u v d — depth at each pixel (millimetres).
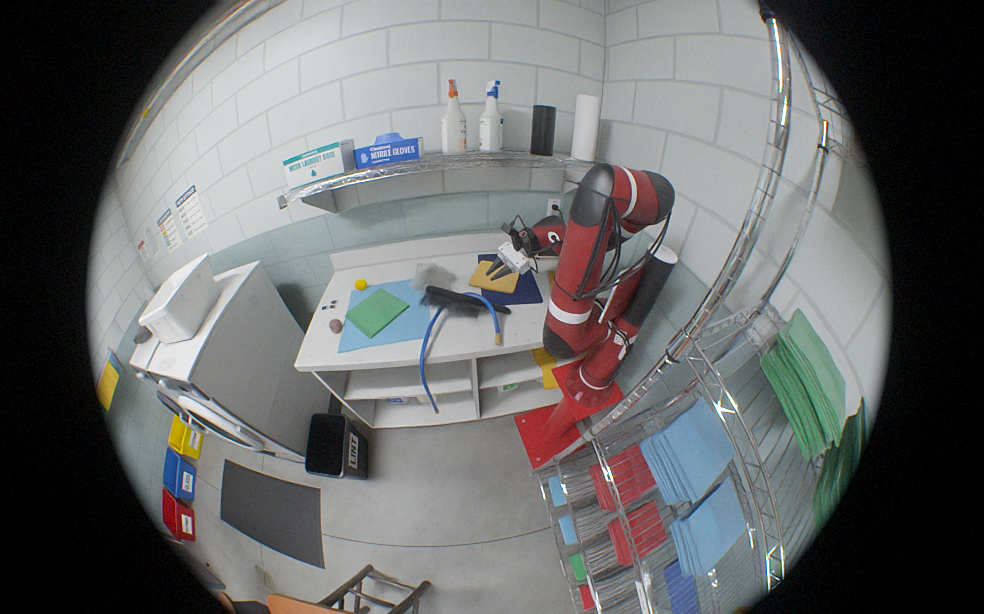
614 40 474
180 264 624
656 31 276
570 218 410
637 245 820
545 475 1115
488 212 1089
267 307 796
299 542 539
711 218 450
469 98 712
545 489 1048
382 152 642
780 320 255
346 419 986
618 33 428
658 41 303
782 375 124
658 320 746
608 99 707
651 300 491
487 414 1322
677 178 538
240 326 594
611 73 609
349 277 1043
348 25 340
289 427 768
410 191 941
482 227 1135
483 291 965
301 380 988
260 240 847
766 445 220
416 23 428
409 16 393
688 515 235
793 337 117
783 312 245
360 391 984
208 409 373
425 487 1046
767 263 287
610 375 670
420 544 767
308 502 790
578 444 549
